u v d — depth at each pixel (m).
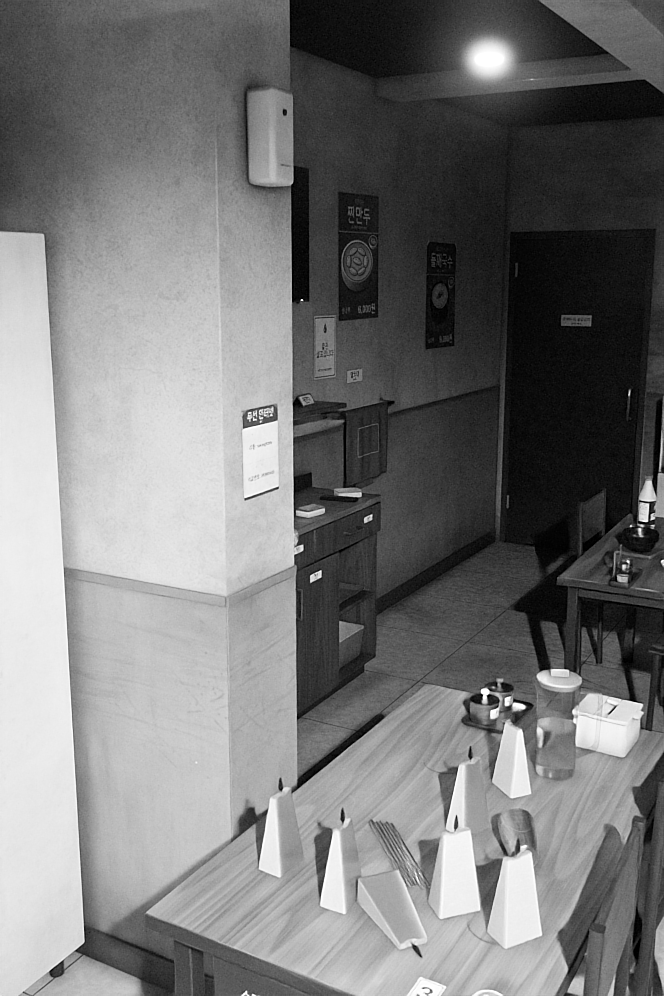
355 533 4.393
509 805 2.153
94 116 2.253
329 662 4.304
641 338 6.415
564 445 6.786
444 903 1.770
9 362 2.280
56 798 2.562
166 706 2.467
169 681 2.447
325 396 4.847
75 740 2.648
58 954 2.629
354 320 5.023
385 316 5.316
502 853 1.973
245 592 2.373
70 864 2.634
